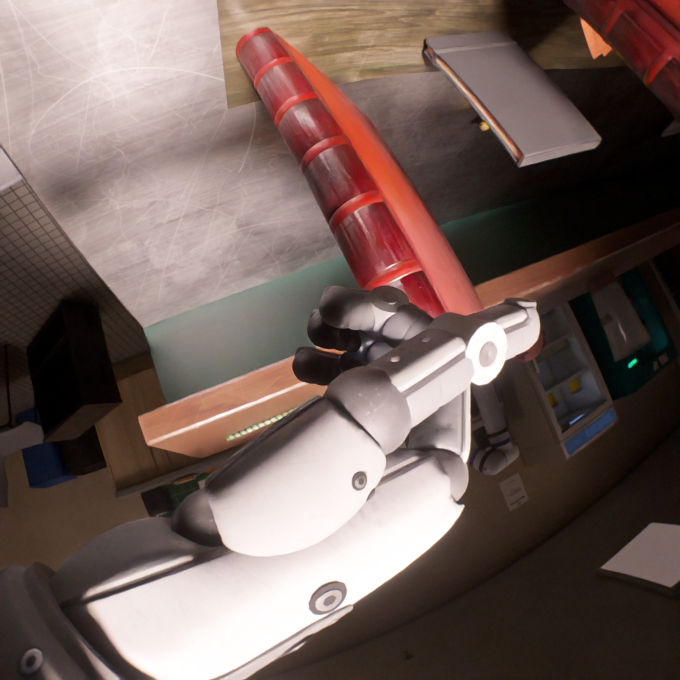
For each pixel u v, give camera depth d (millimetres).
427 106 381
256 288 620
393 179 262
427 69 327
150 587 62
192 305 589
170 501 2894
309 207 483
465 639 2264
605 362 3208
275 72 221
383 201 196
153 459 2640
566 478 3395
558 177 660
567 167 631
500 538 3212
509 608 2389
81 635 56
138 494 2828
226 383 450
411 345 92
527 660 1693
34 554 2860
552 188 699
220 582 64
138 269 451
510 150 267
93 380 1869
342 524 75
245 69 241
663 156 745
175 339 589
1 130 212
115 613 59
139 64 225
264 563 68
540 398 2951
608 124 522
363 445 77
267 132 343
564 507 3313
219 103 290
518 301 101
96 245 379
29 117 216
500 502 3307
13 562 2809
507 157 534
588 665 1449
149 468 2659
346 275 636
